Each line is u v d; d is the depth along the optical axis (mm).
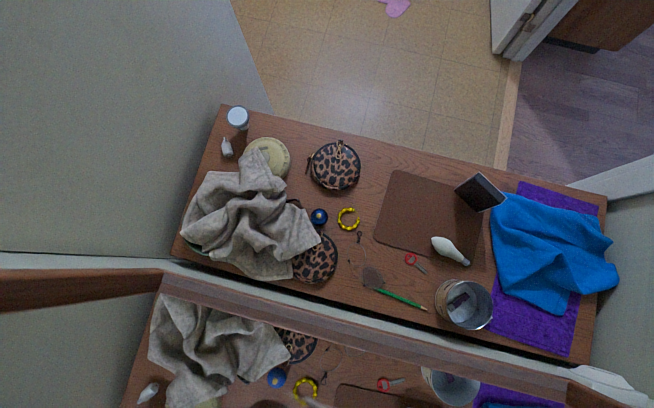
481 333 680
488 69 1670
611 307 670
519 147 1588
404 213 727
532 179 741
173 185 723
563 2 1284
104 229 542
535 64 1672
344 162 734
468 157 1582
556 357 668
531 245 671
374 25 1730
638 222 656
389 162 754
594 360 677
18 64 346
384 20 1735
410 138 1606
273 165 719
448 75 1667
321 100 1652
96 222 521
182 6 596
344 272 709
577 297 686
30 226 408
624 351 614
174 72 625
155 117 603
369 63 1687
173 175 713
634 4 1336
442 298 649
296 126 775
